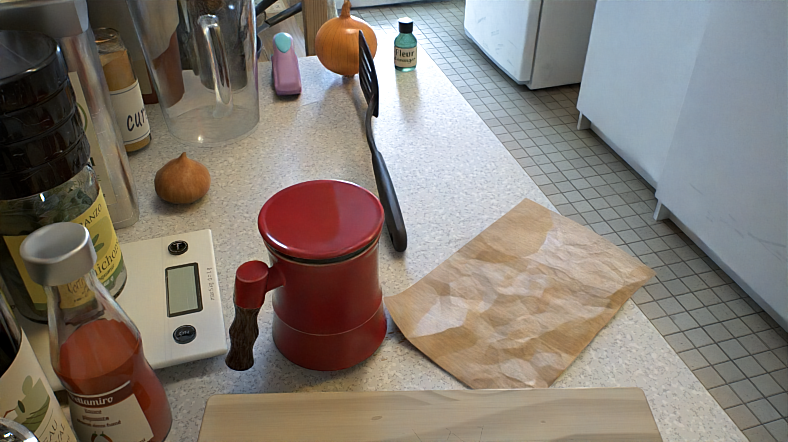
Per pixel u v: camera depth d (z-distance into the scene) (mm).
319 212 450
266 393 438
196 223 630
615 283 563
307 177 692
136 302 523
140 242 581
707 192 1626
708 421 457
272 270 440
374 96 746
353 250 422
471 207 651
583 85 2164
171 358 478
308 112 802
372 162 668
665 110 1795
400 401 433
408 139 752
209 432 414
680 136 1685
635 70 1889
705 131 1596
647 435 413
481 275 571
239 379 484
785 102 1359
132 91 689
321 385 480
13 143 409
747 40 1425
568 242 606
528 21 2287
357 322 467
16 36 437
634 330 523
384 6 3193
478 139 753
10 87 391
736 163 1518
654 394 475
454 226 627
